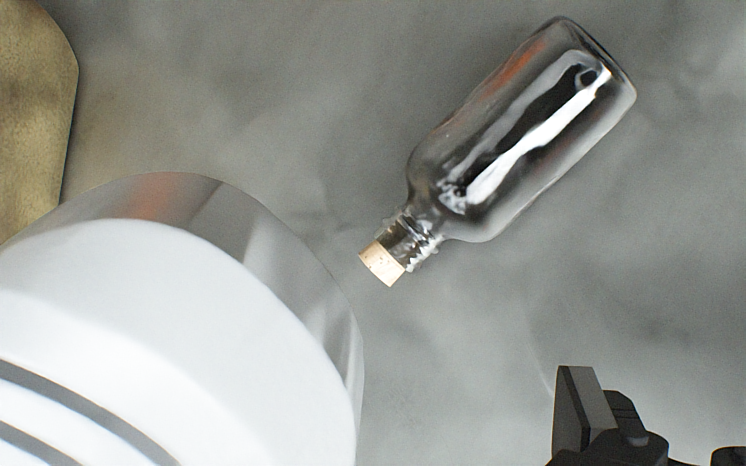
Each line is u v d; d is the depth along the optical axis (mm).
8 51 440
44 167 465
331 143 449
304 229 446
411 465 418
